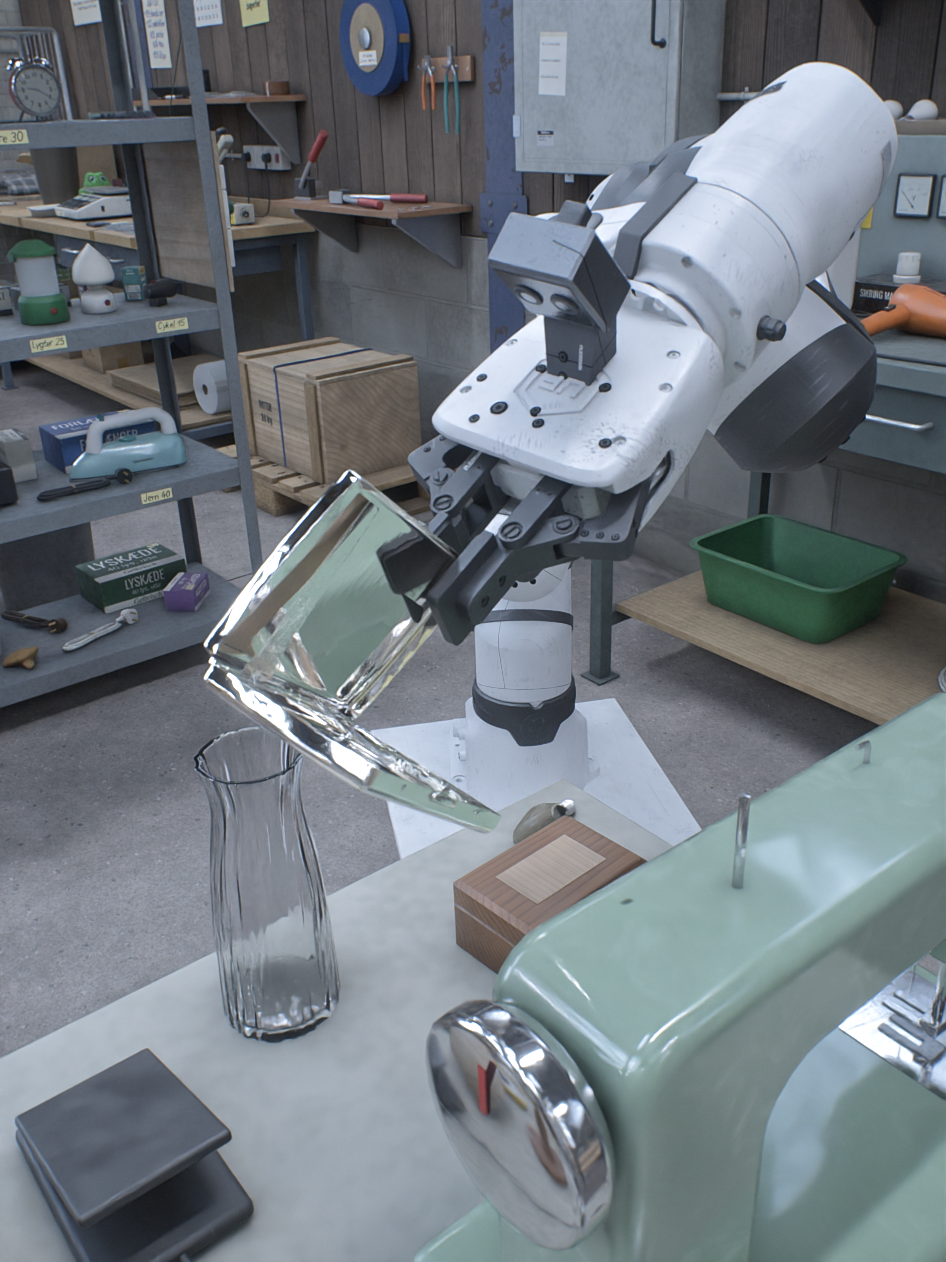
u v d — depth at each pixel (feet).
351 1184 2.125
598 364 1.557
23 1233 2.054
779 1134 1.957
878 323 6.551
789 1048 1.460
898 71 7.887
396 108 12.402
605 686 9.016
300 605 1.358
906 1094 2.025
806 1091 2.038
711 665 9.285
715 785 7.695
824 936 1.440
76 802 7.752
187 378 15.496
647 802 4.288
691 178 1.692
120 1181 1.917
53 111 7.659
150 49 16.473
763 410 2.023
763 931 1.431
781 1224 1.802
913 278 7.298
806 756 7.990
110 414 9.433
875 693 7.456
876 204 7.609
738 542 9.027
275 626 1.383
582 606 10.423
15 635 9.159
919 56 7.741
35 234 21.280
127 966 6.262
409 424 12.854
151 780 7.974
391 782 1.182
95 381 16.609
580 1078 1.273
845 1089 2.039
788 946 1.414
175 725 8.667
